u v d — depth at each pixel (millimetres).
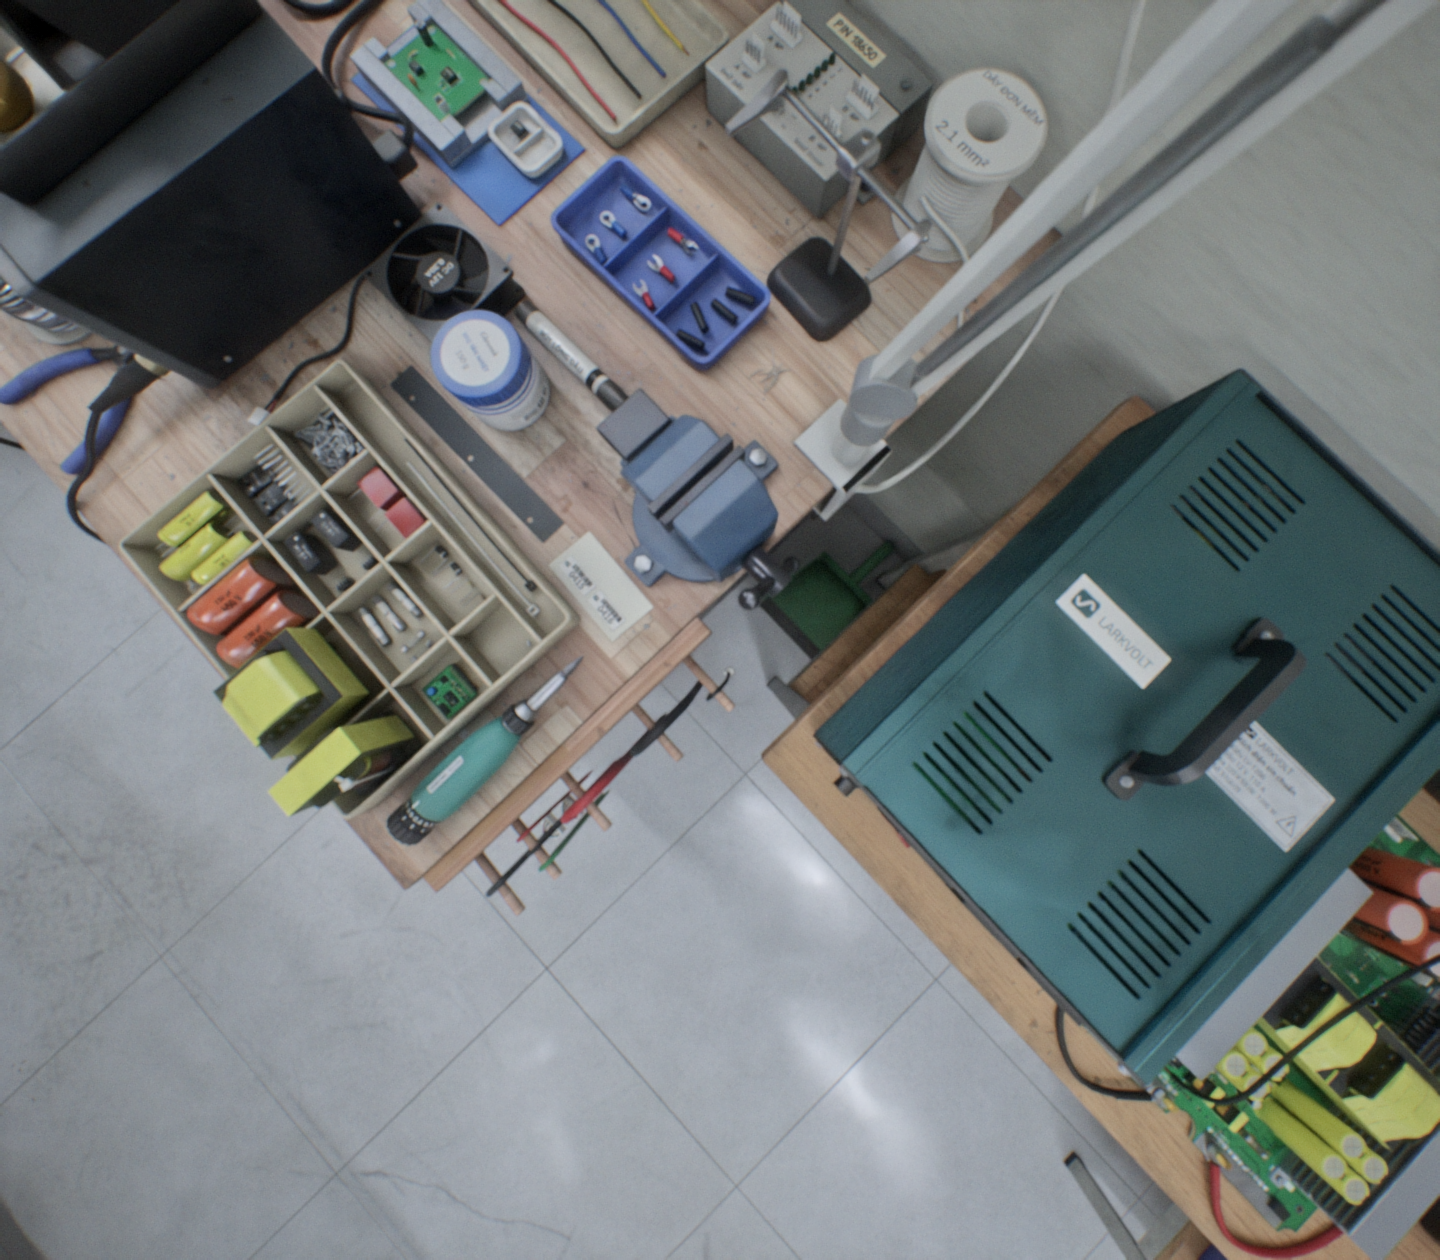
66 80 254
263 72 279
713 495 283
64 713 1100
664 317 376
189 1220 1018
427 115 374
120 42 254
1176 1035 285
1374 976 385
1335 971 386
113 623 1115
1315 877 292
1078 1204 1016
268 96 278
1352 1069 341
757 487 287
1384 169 255
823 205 375
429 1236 1014
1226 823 298
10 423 375
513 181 387
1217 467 315
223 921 1064
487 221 387
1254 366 358
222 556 345
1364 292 291
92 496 371
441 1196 1020
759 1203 1018
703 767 1087
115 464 373
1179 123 299
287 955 1058
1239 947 289
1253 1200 373
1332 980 345
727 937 1059
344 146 315
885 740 298
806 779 402
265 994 1052
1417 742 298
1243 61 264
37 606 1119
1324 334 317
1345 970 386
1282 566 310
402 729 337
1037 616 308
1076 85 322
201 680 1105
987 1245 1011
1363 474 355
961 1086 1035
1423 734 299
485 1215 1017
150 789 1086
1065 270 171
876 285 382
